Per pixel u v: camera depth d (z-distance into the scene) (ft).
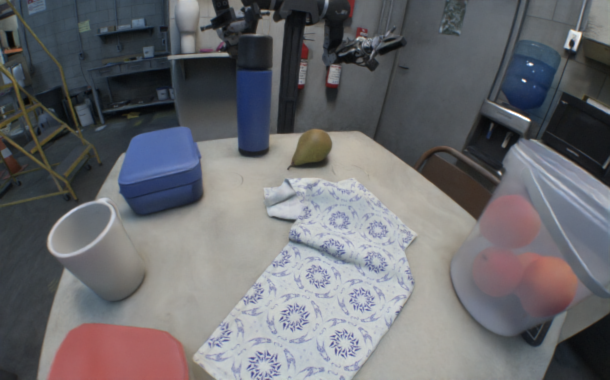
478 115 3.147
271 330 0.632
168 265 0.771
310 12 1.941
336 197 1.064
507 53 2.857
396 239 0.955
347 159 1.719
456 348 0.591
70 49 6.314
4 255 2.134
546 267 0.486
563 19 1.651
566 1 1.438
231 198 1.167
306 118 6.114
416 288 0.816
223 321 0.631
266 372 0.519
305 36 4.592
